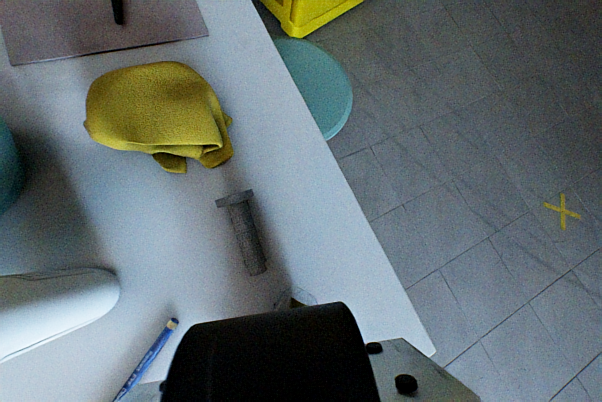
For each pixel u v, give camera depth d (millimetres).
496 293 1100
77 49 271
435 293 1052
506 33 1560
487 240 1160
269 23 1272
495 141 1323
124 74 237
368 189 1124
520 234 1199
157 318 222
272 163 278
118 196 242
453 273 1089
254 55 311
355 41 1339
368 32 1371
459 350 1008
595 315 1153
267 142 283
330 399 64
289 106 301
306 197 274
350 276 260
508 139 1341
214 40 307
